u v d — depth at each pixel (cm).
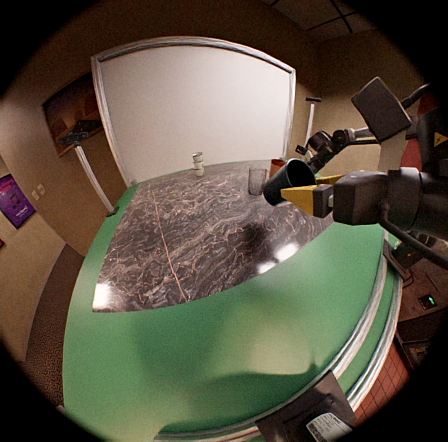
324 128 83.2
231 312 13.9
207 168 70.0
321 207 7.9
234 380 5.5
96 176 60.8
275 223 28.1
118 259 21.0
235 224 28.8
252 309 13.9
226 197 39.4
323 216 8.1
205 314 13.8
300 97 66.5
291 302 13.5
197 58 24.8
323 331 7.9
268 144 80.6
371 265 12.0
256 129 68.9
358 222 5.3
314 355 5.6
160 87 32.5
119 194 81.8
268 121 65.9
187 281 18.2
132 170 58.5
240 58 27.8
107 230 29.7
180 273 19.4
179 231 28.0
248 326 11.9
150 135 50.0
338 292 11.8
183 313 13.8
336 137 17.9
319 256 18.9
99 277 16.3
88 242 90.9
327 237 22.4
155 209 36.8
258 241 24.2
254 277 18.2
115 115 32.0
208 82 38.2
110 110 28.4
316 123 89.7
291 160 14.6
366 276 11.0
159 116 44.5
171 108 43.8
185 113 48.8
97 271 17.6
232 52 24.0
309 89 57.8
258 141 76.5
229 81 39.9
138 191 52.6
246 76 38.3
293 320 11.2
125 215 35.7
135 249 23.6
